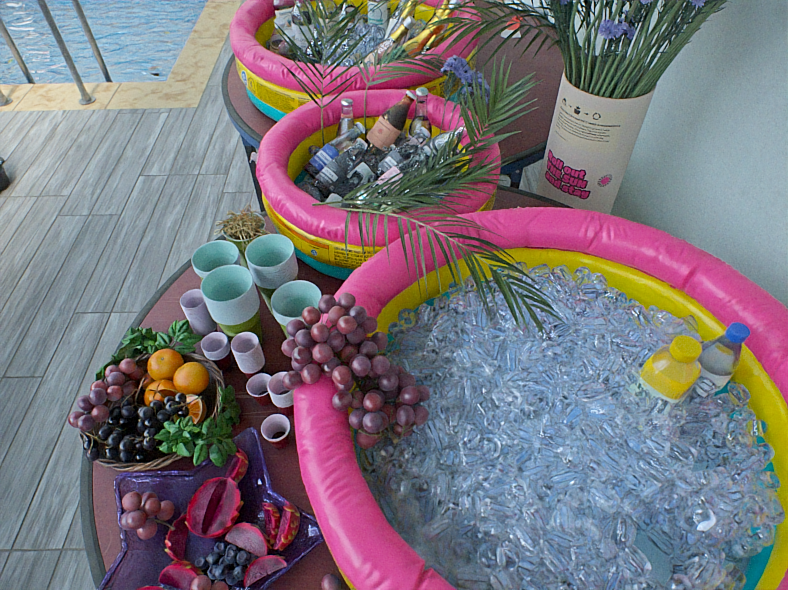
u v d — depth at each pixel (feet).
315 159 4.529
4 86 11.232
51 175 9.220
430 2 6.308
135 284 7.554
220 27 12.916
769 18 3.731
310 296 3.648
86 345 6.883
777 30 3.656
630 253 3.446
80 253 7.974
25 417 6.231
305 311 2.853
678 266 3.309
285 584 2.840
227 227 4.045
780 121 3.643
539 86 6.120
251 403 3.541
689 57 4.739
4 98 10.713
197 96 10.849
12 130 10.146
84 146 9.768
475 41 5.475
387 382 2.764
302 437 2.617
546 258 3.723
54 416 6.234
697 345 2.817
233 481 3.047
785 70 3.588
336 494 2.387
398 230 3.698
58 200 8.780
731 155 4.177
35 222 8.440
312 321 2.854
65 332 7.026
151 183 9.033
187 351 3.576
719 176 4.335
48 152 9.663
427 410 2.832
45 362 6.725
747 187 3.995
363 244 3.530
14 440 6.047
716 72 4.350
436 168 4.036
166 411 3.185
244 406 3.528
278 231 4.230
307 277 4.263
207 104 10.642
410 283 3.420
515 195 4.878
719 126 4.323
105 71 11.424
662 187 5.256
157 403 3.224
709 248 4.491
